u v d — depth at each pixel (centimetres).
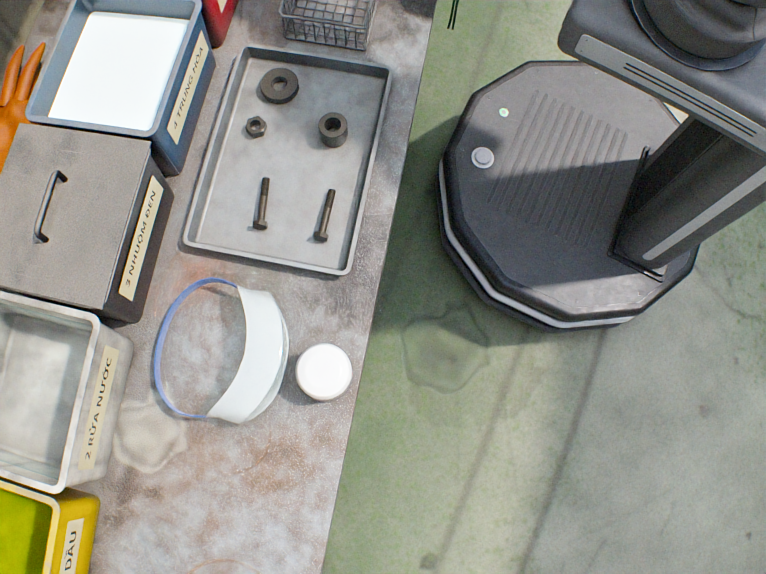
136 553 73.7
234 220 82.9
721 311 158.3
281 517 75.2
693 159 102.7
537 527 146.4
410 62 88.3
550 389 153.6
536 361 155.0
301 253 82.1
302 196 83.7
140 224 72.5
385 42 89.0
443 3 176.3
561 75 143.6
